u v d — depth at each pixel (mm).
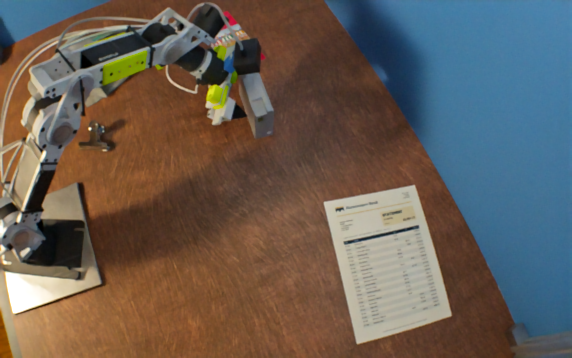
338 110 928
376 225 816
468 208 801
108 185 826
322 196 838
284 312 736
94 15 1045
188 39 666
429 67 762
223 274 761
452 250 798
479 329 725
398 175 866
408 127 919
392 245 799
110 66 560
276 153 875
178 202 818
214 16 710
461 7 600
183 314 724
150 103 917
